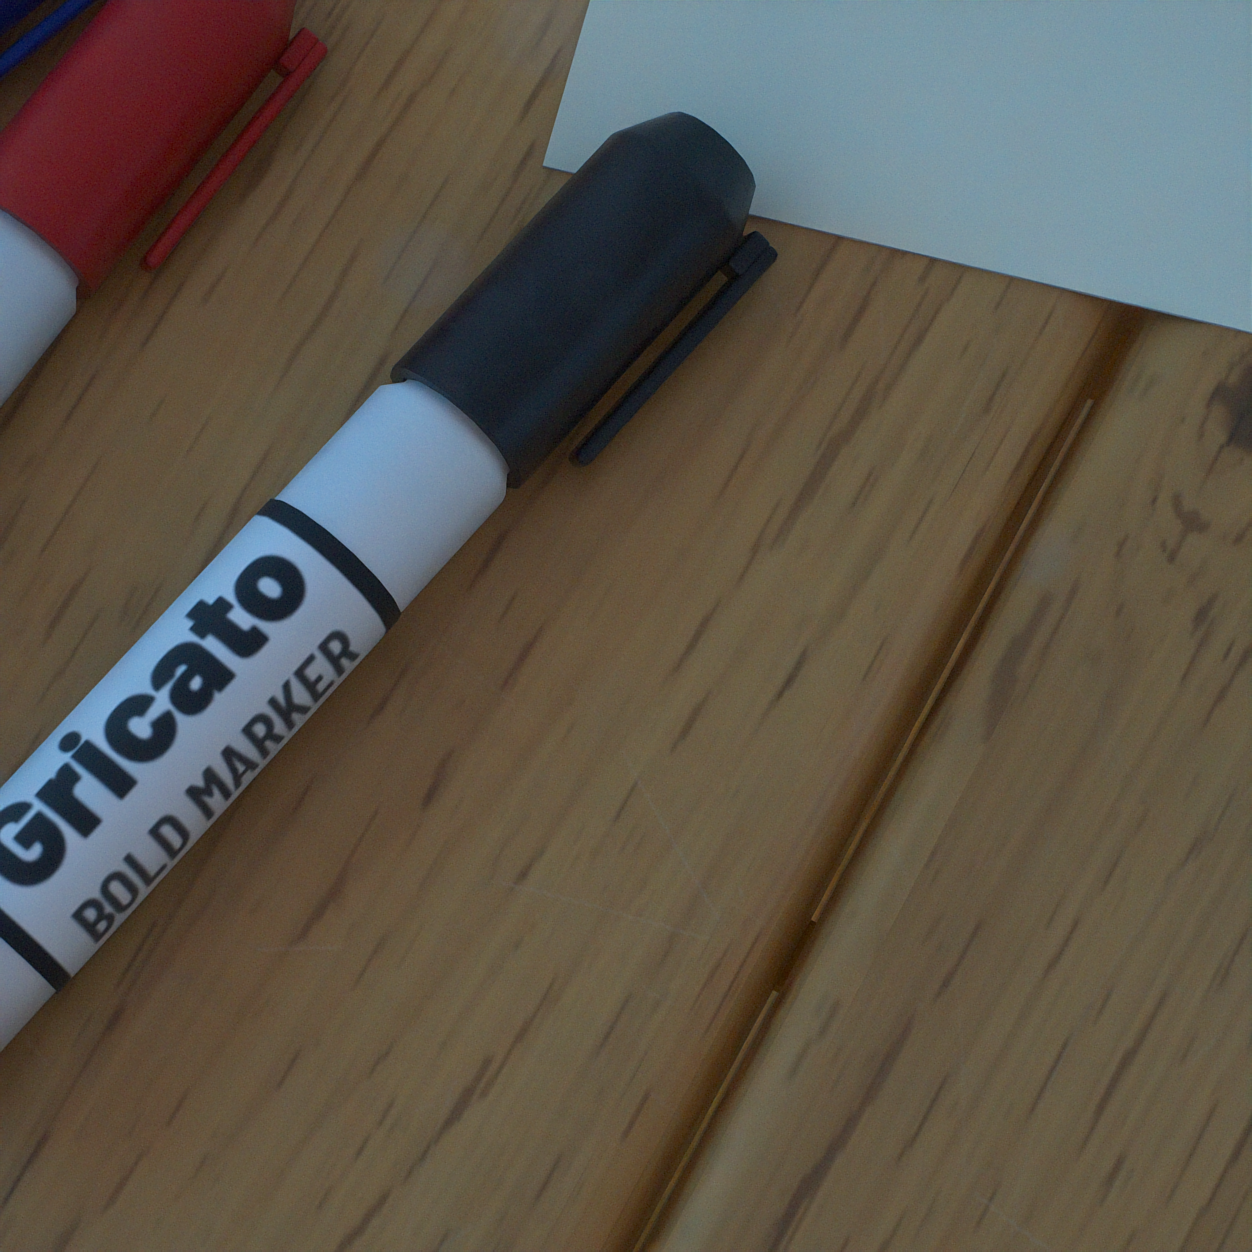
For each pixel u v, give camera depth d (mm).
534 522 361
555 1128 343
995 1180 341
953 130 374
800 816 353
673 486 362
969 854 351
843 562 360
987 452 364
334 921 348
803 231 371
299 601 341
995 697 356
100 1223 339
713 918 349
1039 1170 342
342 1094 343
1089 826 352
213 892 349
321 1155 342
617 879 350
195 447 363
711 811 352
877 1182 341
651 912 349
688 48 376
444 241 370
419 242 370
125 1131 342
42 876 333
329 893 349
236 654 339
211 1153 342
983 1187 341
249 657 339
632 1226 345
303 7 378
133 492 362
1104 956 348
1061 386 368
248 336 367
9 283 352
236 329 367
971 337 367
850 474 363
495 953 348
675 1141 347
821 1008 347
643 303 354
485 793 352
